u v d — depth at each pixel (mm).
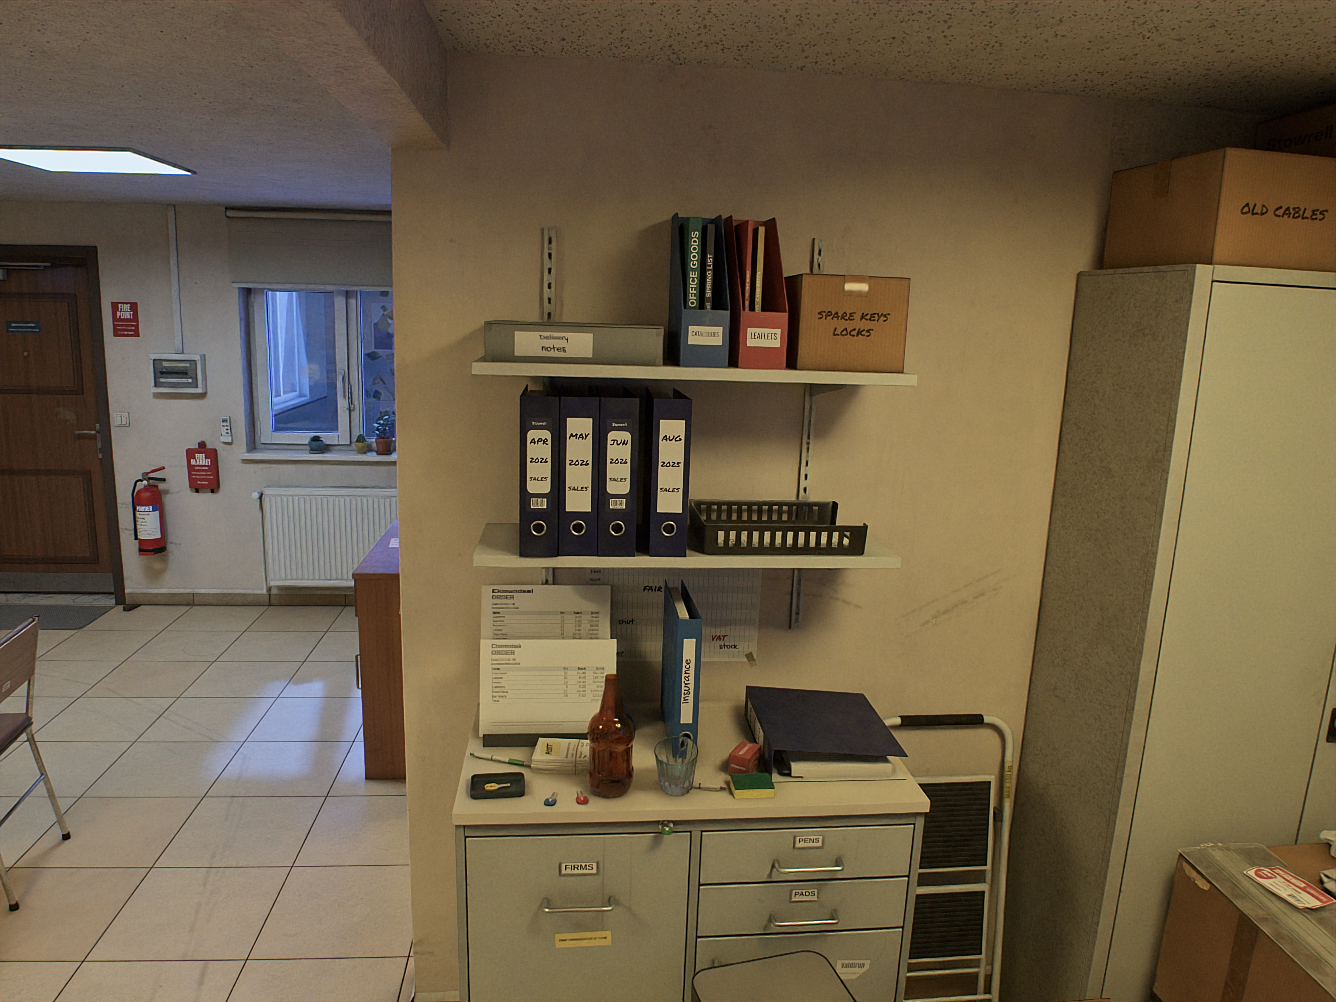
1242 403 1771
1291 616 1881
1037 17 1535
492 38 1786
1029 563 2265
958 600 2264
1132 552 1900
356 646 4976
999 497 2221
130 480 5353
